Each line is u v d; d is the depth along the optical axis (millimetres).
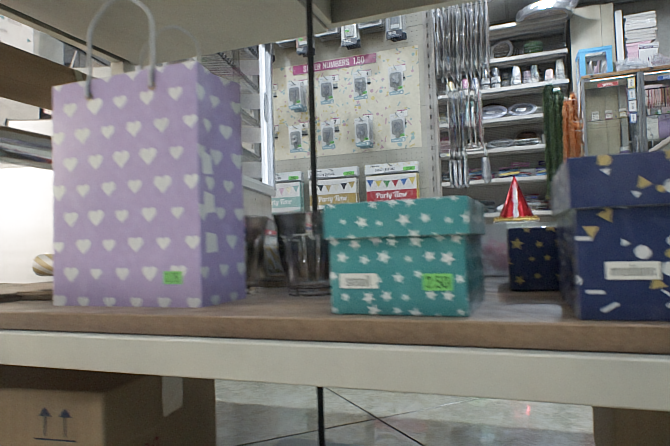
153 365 417
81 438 565
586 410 924
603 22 4531
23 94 938
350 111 2613
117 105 509
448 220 361
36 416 581
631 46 4450
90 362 440
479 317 355
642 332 306
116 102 509
